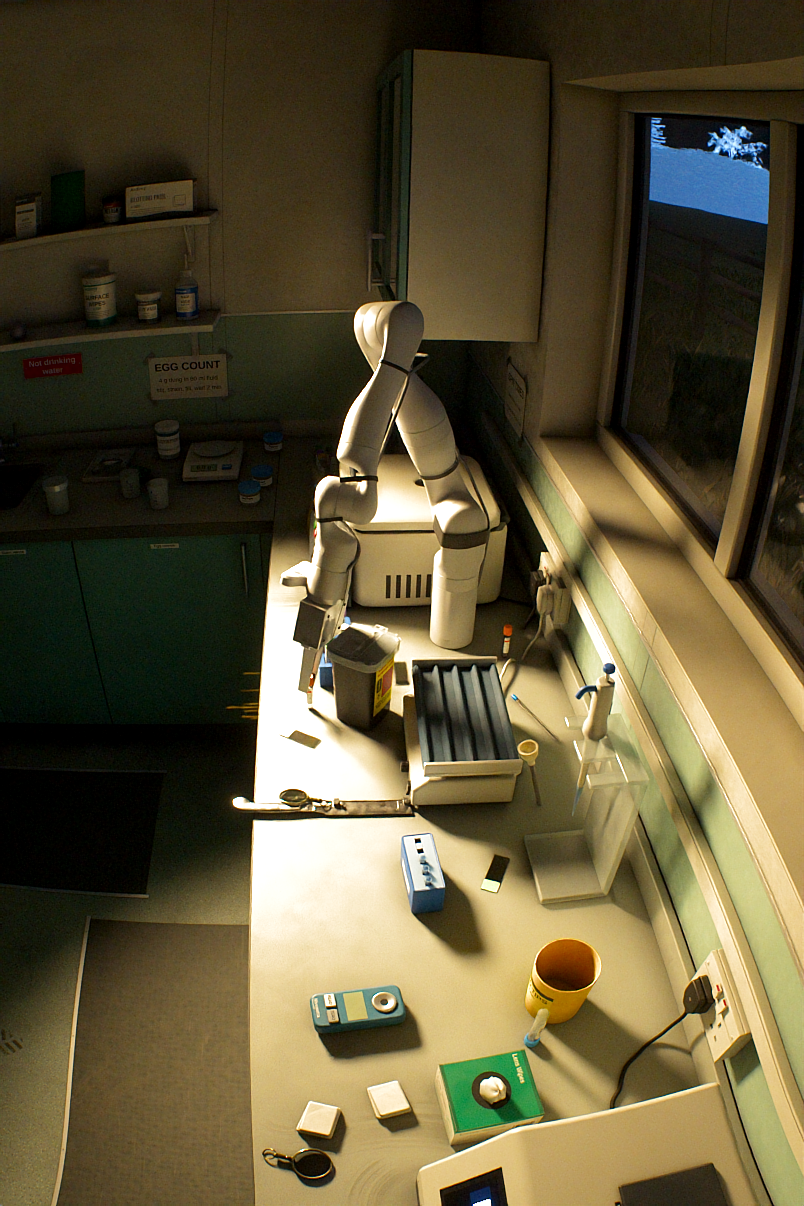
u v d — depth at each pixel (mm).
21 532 2123
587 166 1460
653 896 1105
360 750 1440
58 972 1868
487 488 1829
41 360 2449
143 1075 1620
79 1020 1738
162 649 2428
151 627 2381
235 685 2526
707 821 983
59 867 2194
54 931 1989
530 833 1275
